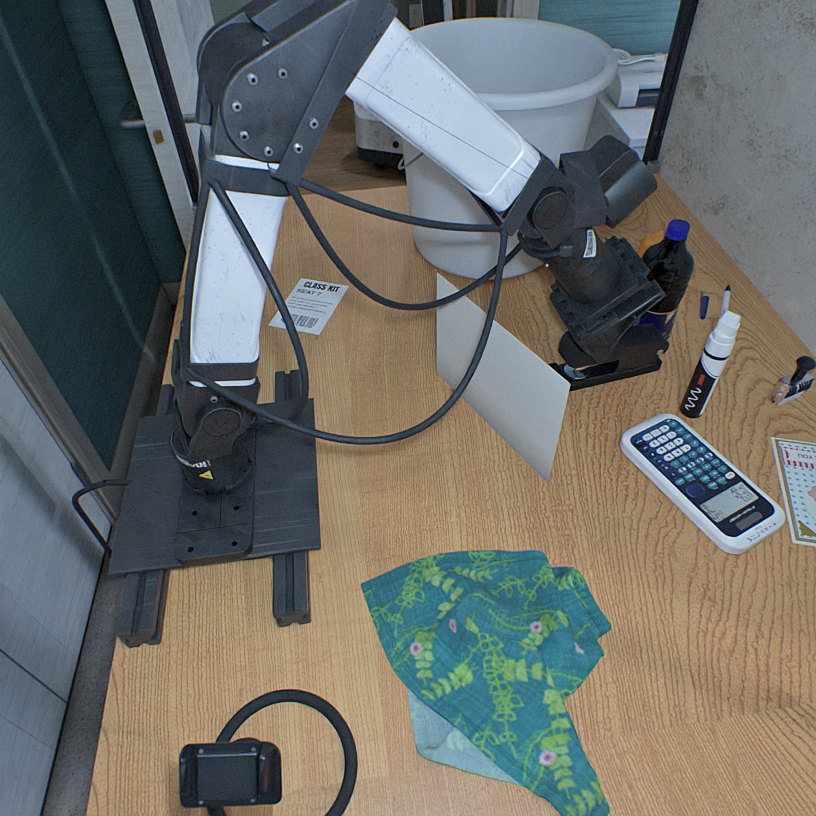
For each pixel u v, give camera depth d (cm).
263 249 46.9
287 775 49.3
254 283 48.6
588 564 61.2
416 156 77.5
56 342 146.6
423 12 278.3
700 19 95.5
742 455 69.7
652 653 55.1
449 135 46.7
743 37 86.3
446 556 61.9
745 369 79.0
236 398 49.9
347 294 91.5
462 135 47.1
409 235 101.8
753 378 77.9
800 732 50.4
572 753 48.8
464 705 51.9
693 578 59.9
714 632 56.2
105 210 182.1
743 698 52.3
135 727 51.9
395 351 82.8
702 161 99.9
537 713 50.6
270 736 51.3
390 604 58.7
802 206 79.3
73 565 144.6
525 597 58.6
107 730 51.8
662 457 67.7
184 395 52.4
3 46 134.1
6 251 129.0
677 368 79.4
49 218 148.4
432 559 61.8
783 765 48.8
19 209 135.4
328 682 54.1
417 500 66.8
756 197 88.0
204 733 51.5
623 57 180.1
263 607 59.0
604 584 59.7
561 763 48.5
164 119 106.1
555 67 89.0
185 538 58.9
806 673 53.5
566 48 86.5
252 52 37.2
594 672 54.1
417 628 57.0
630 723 51.3
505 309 88.2
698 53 97.2
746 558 61.1
